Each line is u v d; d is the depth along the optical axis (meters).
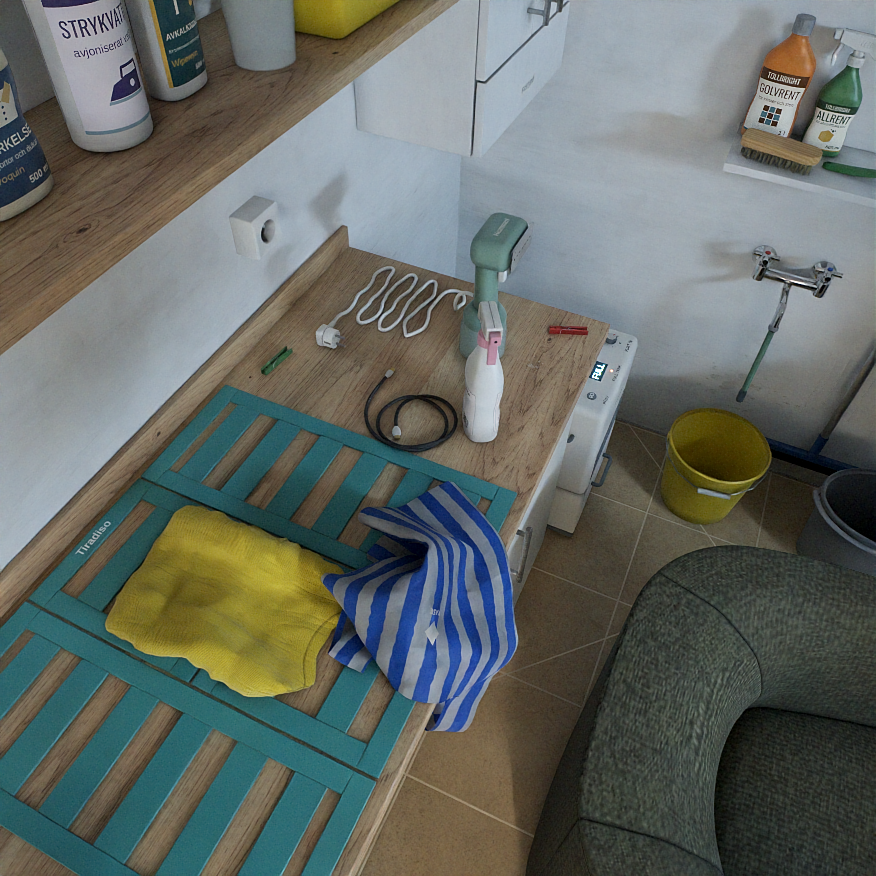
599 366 1.861
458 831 1.628
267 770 0.858
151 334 1.095
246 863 0.787
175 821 0.817
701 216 1.862
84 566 1.032
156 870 0.784
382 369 1.314
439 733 1.772
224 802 0.828
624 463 2.352
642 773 1.038
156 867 0.786
